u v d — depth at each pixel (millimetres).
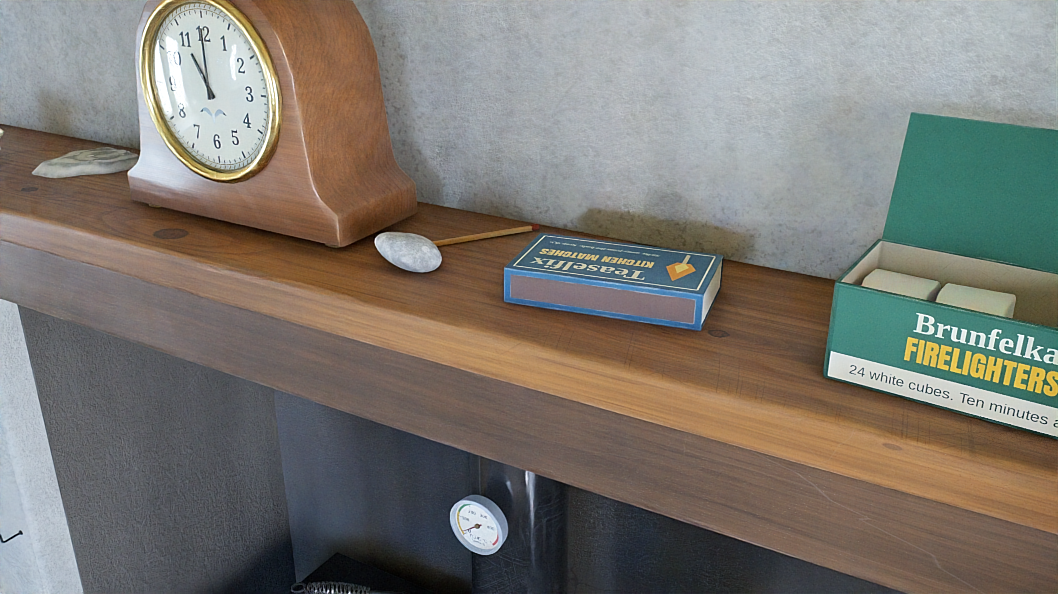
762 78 563
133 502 1373
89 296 948
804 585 1193
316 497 1624
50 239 687
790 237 588
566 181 654
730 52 568
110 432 1314
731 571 1242
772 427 445
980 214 474
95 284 936
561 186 658
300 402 1559
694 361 482
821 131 557
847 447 429
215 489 1512
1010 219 467
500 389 719
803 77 551
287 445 1615
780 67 556
